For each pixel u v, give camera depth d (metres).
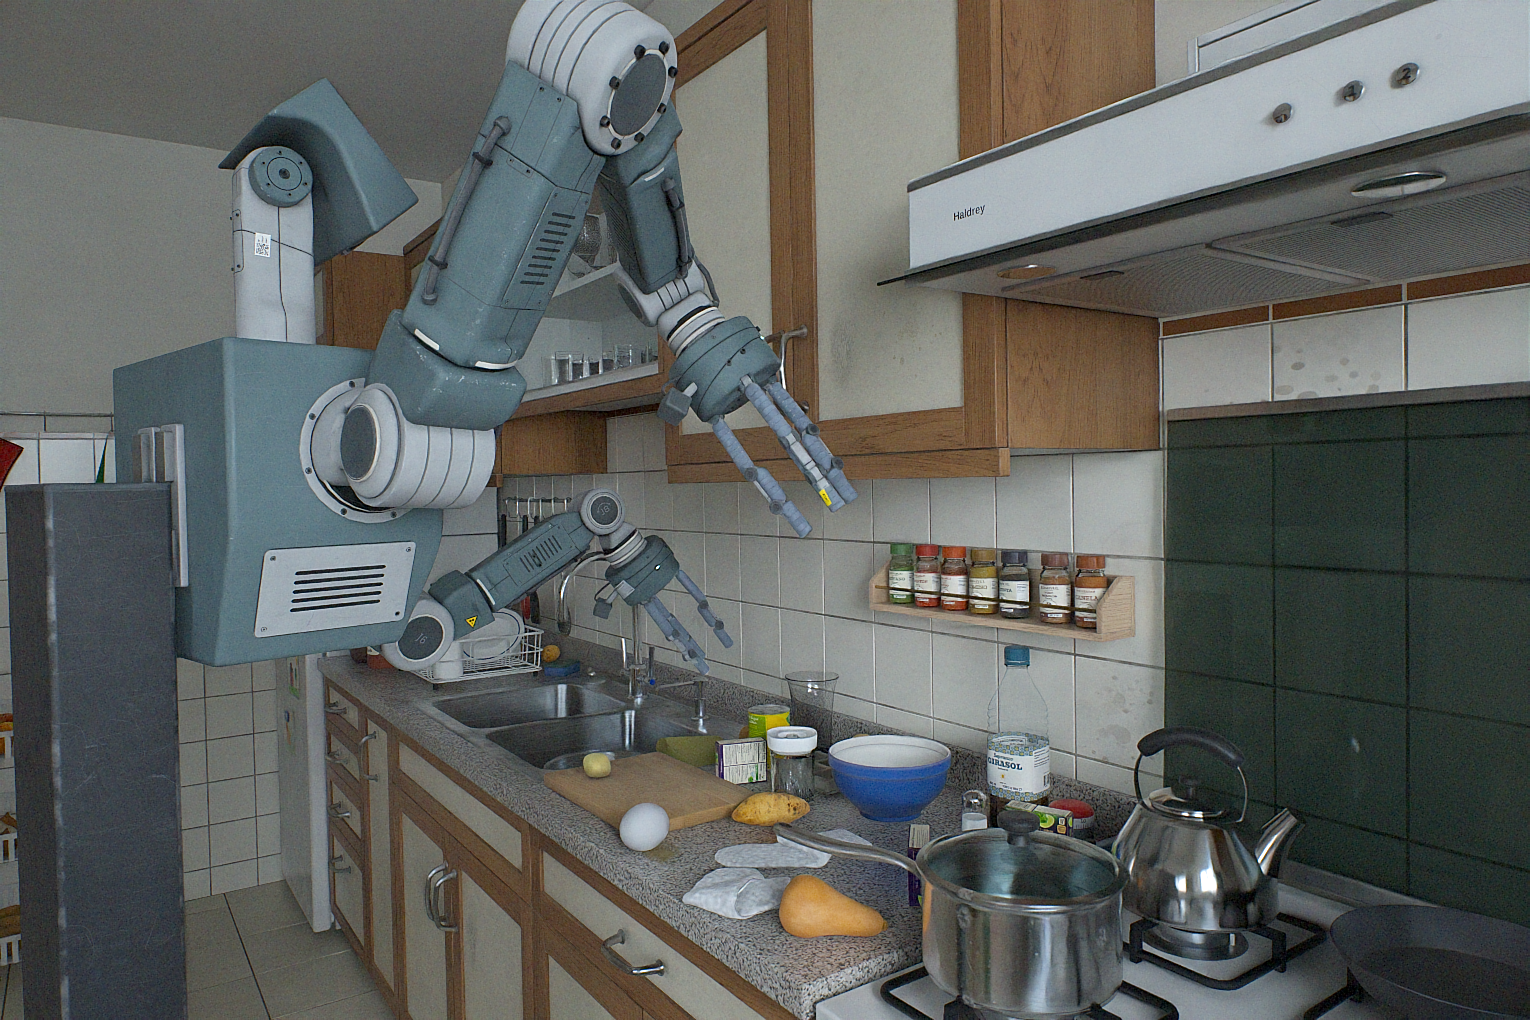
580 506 1.436
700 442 1.718
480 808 1.909
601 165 0.732
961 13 1.193
